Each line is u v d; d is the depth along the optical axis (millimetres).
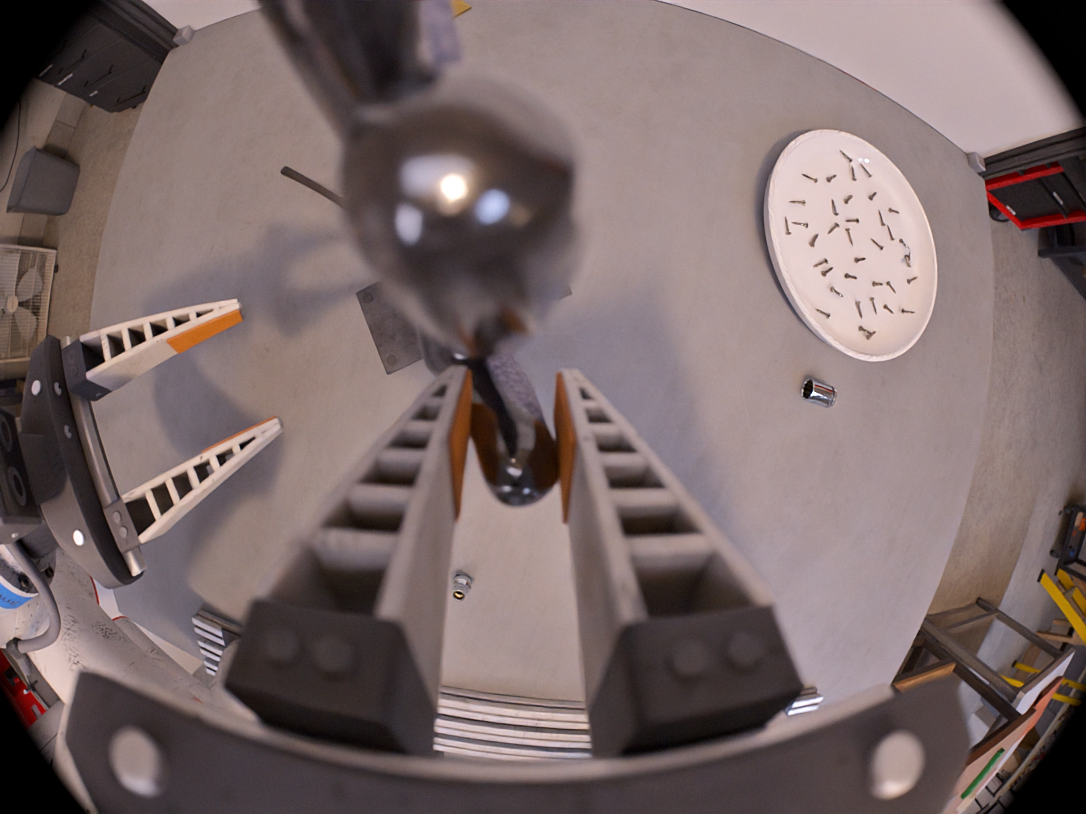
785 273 431
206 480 134
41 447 84
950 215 458
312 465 485
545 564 505
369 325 453
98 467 113
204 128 421
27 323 956
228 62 405
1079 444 1315
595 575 59
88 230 1062
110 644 135
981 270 470
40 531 83
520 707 508
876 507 511
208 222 442
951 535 526
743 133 446
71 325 1112
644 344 476
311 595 51
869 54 360
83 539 93
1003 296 1186
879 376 487
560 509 497
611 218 459
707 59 431
